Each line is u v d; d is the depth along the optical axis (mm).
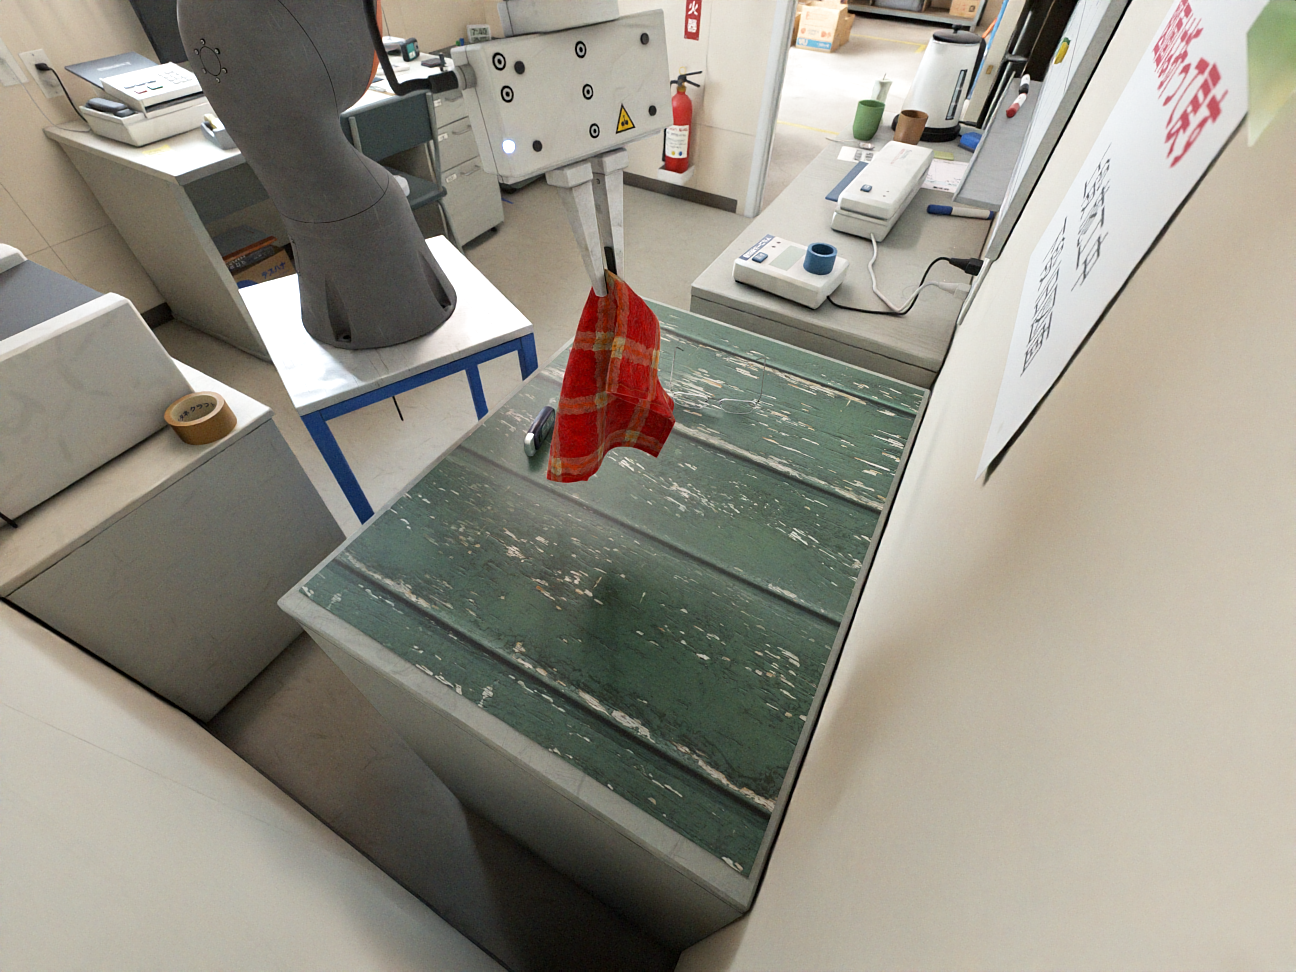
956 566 296
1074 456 201
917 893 174
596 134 369
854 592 654
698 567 669
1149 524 136
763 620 626
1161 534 130
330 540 1459
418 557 667
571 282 2703
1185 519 123
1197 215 186
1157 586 123
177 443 1105
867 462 788
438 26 2973
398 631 606
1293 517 95
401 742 1343
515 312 954
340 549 673
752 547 690
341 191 740
